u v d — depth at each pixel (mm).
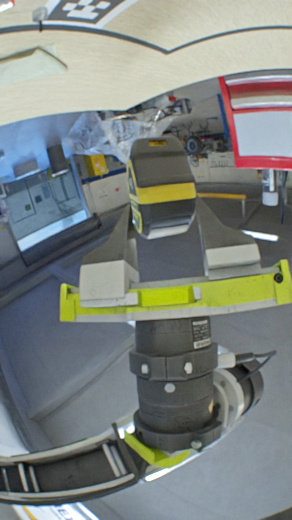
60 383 2383
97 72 253
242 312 2920
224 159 8710
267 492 579
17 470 108
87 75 255
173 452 87
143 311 119
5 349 3098
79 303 155
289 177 6869
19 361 2808
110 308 147
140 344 123
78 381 2143
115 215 8512
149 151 140
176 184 144
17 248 5717
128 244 159
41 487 93
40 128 2331
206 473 1058
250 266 128
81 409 1992
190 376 100
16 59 108
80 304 144
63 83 257
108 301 139
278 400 1520
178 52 210
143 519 630
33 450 969
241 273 128
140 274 4644
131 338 2832
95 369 2407
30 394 2199
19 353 2986
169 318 116
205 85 1872
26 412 1704
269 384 1750
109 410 1959
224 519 451
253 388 130
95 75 264
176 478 1078
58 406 2013
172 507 750
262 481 738
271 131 394
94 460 136
